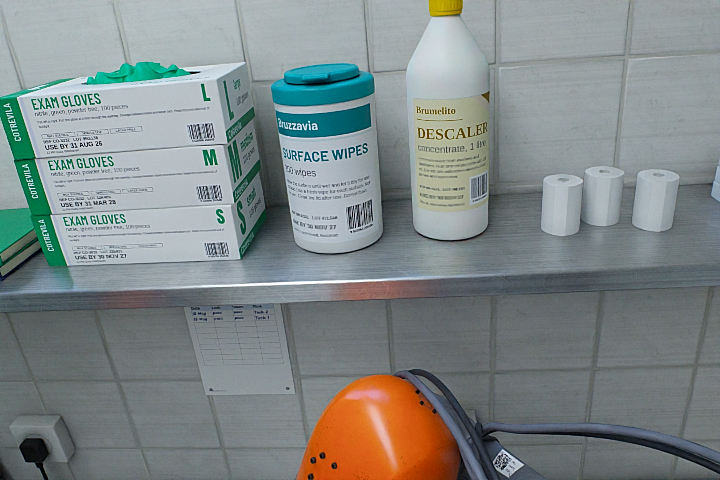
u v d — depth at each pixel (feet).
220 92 1.797
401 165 2.400
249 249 2.096
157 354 2.919
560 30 2.130
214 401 3.029
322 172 1.861
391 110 2.305
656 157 2.308
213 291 1.864
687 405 2.834
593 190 1.988
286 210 2.436
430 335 2.753
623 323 2.651
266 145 2.403
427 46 1.802
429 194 1.960
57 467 3.339
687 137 2.264
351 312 2.728
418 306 2.689
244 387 2.952
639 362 2.737
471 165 1.898
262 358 2.864
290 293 1.847
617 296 2.592
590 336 2.693
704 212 2.056
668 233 1.924
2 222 2.298
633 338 2.682
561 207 1.932
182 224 1.976
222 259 2.025
